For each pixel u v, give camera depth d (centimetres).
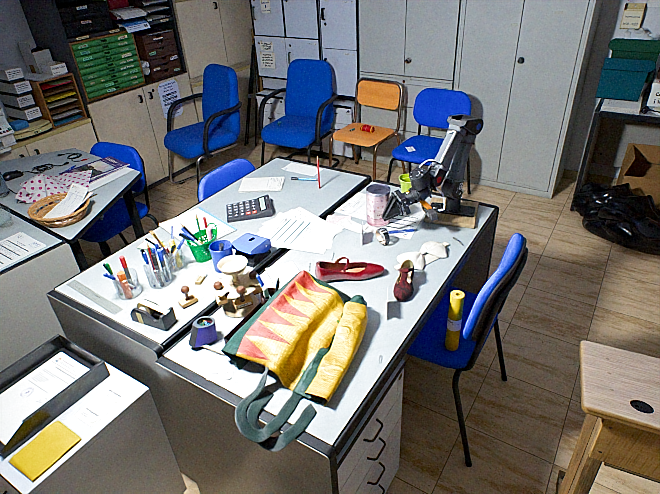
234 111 378.4
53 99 326.5
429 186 189.9
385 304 161.0
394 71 383.8
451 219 201.5
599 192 316.0
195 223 211.5
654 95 306.4
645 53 304.5
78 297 172.7
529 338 246.4
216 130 390.6
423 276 172.7
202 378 138.1
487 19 329.5
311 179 242.9
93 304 168.9
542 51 321.1
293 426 122.7
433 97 351.3
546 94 332.6
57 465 130.7
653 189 326.9
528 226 335.5
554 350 238.7
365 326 147.8
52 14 315.6
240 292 152.6
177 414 155.9
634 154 328.4
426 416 210.6
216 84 387.2
